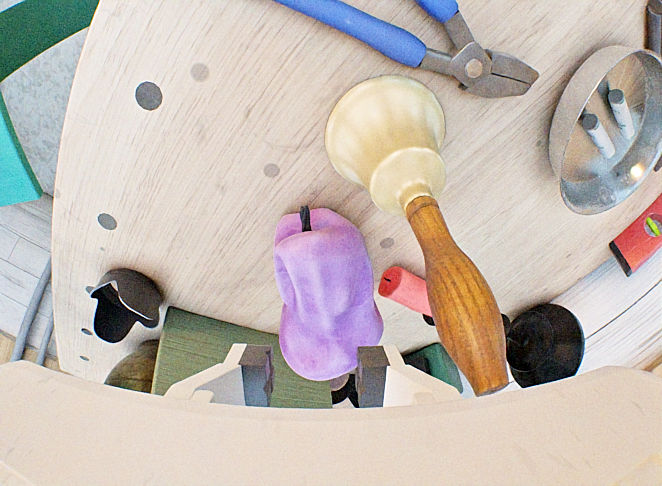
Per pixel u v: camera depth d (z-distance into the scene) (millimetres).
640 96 160
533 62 163
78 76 138
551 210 267
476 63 151
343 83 171
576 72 153
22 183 223
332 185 224
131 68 145
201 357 296
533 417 53
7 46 214
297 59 158
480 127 198
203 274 279
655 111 157
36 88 799
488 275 333
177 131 179
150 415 54
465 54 149
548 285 377
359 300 221
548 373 336
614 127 184
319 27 147
